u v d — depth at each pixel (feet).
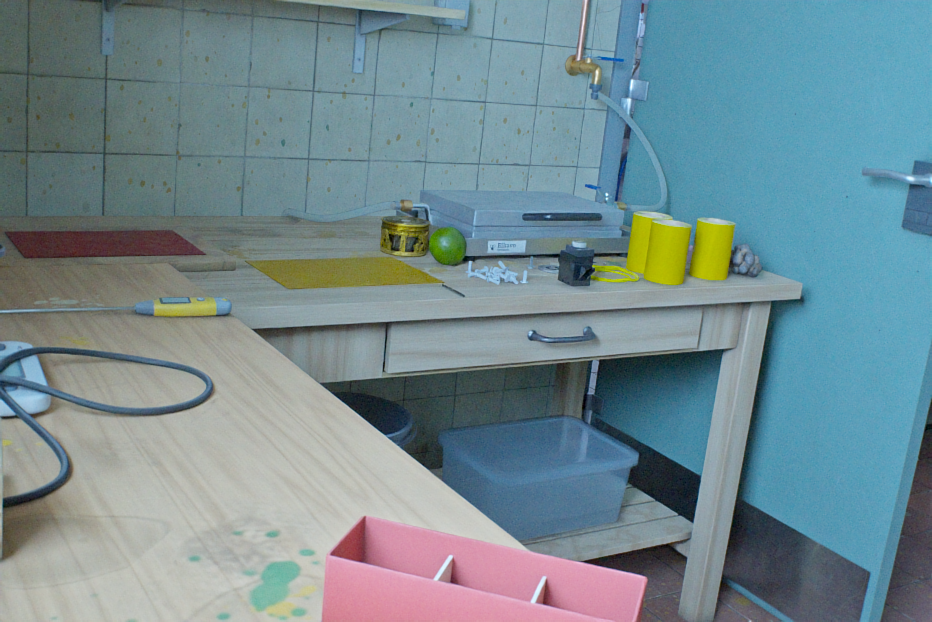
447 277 6.616
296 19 7.887
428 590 2.030
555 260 7.454
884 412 7.484
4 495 2.648
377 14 7.845
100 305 4.318
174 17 7.434
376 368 6.219
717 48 8.670
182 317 4.283
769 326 8.346
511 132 9.092
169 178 7.719
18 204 7.238
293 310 5.633
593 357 7.042
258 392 3.549
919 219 7.081
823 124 7.814
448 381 9.448
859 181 7.573
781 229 8.199
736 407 7.784
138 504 2.682
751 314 7.604
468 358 6.471
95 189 7.473
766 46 8.234
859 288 7.617
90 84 7.268
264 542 2.563
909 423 7.316
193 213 7.879
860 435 7.665
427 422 9.451
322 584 2.403
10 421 3.097
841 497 7.831
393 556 2.260
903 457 7.368
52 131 7.225
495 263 7.154
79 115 7.286
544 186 9.414
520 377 9.846
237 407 3.398
